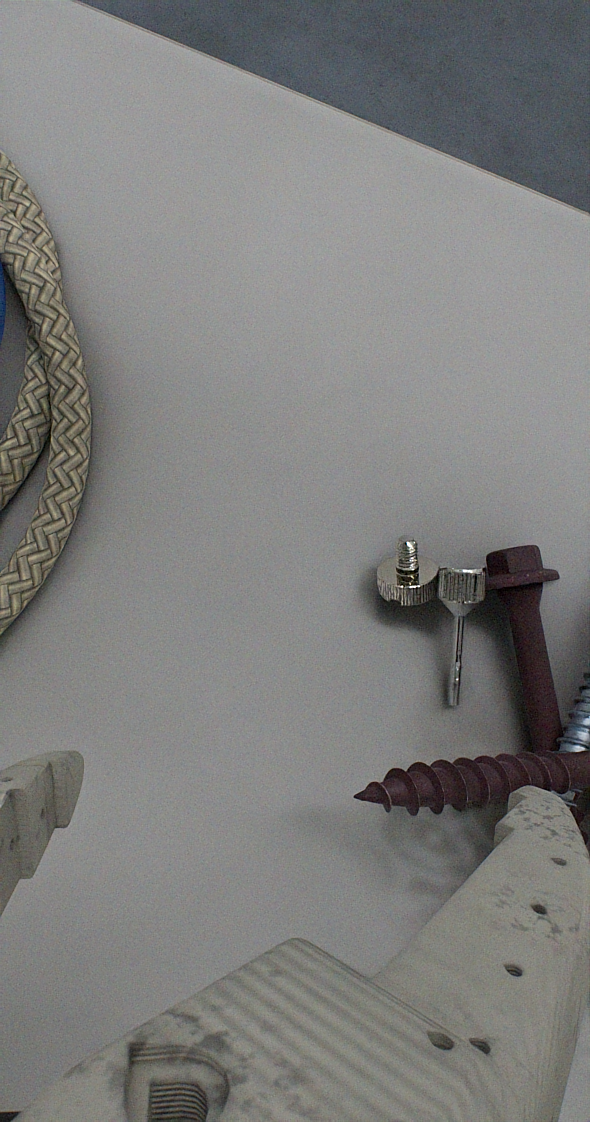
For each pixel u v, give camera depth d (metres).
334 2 1.013
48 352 0.169
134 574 0.178
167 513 0.181
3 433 0.183
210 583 0.178
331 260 0.192
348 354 0.188
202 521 0.181
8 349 0.186
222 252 0.192
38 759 0.100
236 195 0.194
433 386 0.187
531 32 1.012
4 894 0.086
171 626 0.176
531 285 0.192
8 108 0.197
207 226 0.193
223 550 0.180
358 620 0.178
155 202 0.194
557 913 0.067
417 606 0.178
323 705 0.174
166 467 0.182
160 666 0.175
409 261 0.193
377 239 0.193
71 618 0.176
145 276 0.190
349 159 0.197
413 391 0.187
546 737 0.163
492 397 0.187
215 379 0.186
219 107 0.198
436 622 0.178
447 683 0.172
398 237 0.194
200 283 0.190
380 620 0.178
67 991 0.163
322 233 0.193
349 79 0.994
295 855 0.169
